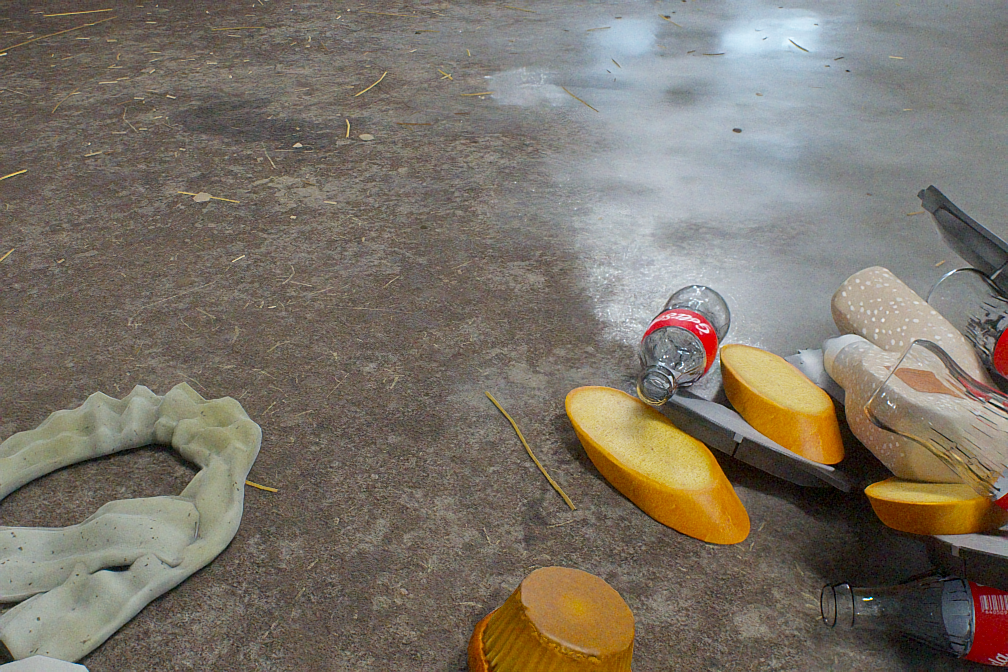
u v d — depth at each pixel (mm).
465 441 640
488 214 957
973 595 465
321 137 1147
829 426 598
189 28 1599
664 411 631
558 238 910
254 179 1032
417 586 528
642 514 579
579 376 708
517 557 547
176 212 957
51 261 863
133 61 1426
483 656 438
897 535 510
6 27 1599
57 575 519
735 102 1271
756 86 1333
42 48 1486
